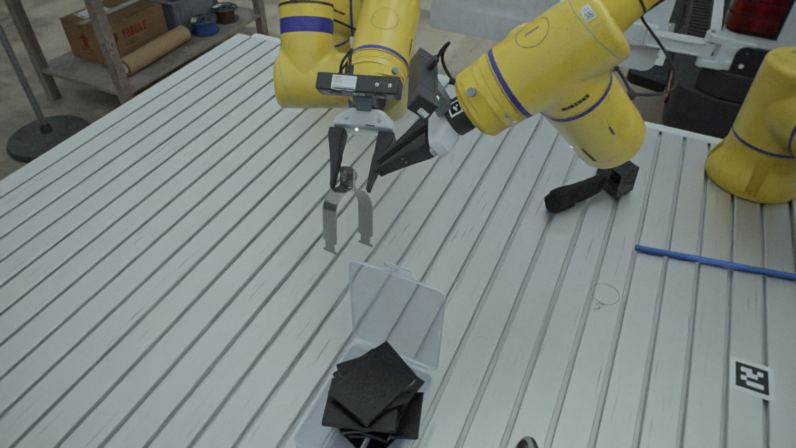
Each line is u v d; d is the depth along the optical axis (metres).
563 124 0.724
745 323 0.964
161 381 0.889
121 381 0.888
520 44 0.658
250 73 1.634
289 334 0.944
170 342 0.930
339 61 1.005
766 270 1.042
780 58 1.098
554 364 0.902
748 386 0.872
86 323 0.958
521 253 1.090
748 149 1.179
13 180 1.254
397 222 1.155
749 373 0.890
